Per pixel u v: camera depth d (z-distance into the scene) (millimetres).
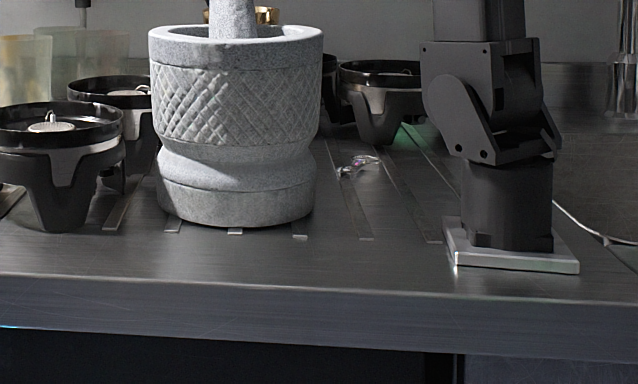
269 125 625
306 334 529
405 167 807
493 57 557
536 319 508
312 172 663
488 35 566
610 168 942
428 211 674
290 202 641
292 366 557
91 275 550
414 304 518
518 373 536
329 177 775
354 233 625
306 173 654
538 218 558
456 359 565
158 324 542
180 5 1180
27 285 554
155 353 570
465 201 584
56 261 575
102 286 546
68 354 579
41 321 554
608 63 1012
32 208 692
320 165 818
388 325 521
